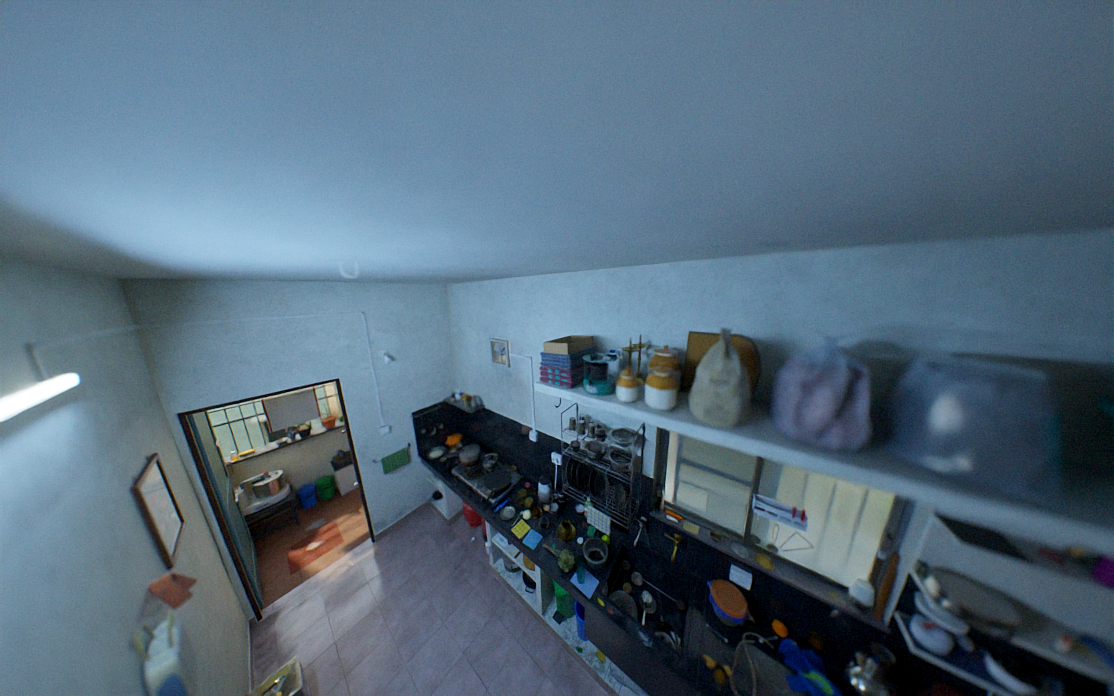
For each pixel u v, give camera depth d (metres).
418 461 2.983
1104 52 0.160
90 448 0.856
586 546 1.821
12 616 0.491
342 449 3.504
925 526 0.985
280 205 0.451
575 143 0.296
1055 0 0.133
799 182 0.403
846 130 0.269
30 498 0.603
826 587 1.276
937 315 0.882
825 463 0.813
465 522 2.898
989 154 0.305
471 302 2.764
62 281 0.915
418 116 0.244
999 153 0.302
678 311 1.455
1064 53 0.165
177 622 0.911
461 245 0.855
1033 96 0.207
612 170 0.363
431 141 0.285
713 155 0.324
